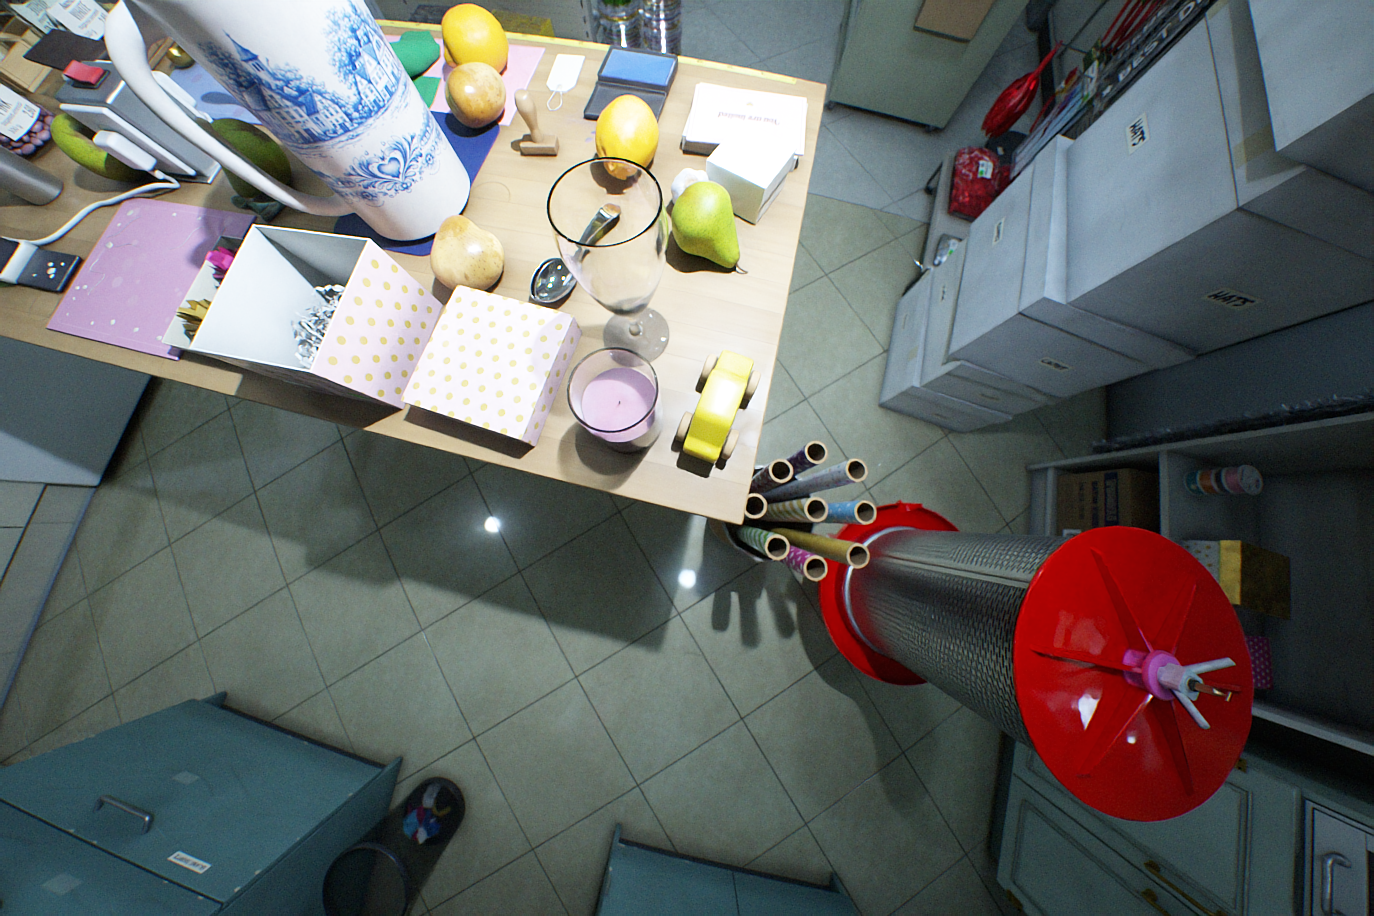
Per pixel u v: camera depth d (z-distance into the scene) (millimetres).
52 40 390
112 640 1120
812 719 1117
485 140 421
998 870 951
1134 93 578
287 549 1191
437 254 328
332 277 354
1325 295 453
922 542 685
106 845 604
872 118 1578
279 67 219
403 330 336
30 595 1104
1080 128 1086
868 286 1403
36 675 1091
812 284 1400
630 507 1234
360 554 1192
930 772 1087
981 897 1017
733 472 349
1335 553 698
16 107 389
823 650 1156
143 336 368
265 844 706
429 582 1180
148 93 215
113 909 526
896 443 1286
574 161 417
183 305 355
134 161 362
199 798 748
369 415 356
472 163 414
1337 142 319
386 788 1019
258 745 933
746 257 394
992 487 1261
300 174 414
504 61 427
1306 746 690
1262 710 597
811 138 429
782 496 860
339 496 1228
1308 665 699
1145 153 539
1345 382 746
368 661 1129
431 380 328
